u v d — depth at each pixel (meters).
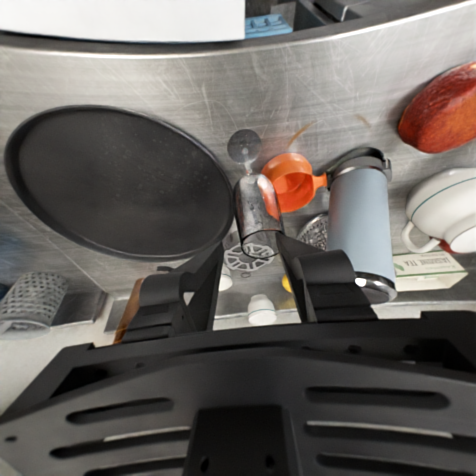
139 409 0.079
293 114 0.367
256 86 0.336
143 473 0.092
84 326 0.736
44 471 0.091
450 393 0.062
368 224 0.332
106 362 0.090
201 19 0.283
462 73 0.336
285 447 0.063
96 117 0.347
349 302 0.088
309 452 0.081
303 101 0.356
